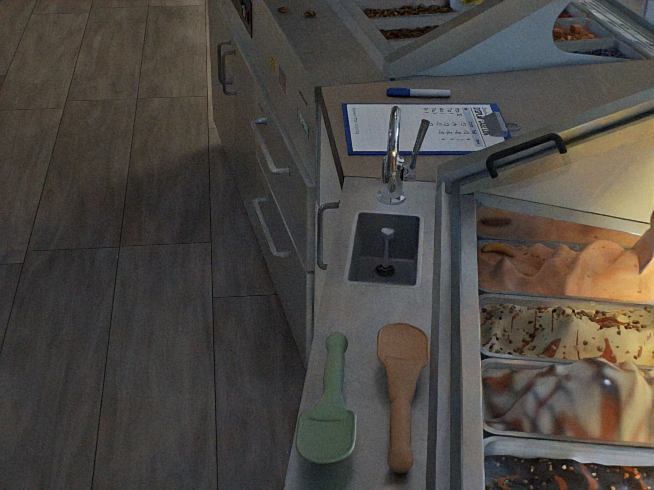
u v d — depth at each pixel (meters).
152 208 3.532
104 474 2.442
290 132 2.537
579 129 1.661
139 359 2.820
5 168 3.766
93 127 4.075
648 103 1.623
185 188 3.658
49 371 2.768
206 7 5.333
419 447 1.222
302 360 2.667
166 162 3.827
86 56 4.722
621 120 1.644
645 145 1.689
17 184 3.663
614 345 1.493
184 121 4.137
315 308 2.518
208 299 3.072
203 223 3.452
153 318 2.984
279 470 2.465
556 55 2.276
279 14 2.528
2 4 5.331
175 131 4.056
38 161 3.818
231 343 2.889
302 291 2.553
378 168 1.835
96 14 5.216
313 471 1.185
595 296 1.633
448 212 1.696
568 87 2.168
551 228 1.742
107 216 3.480
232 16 3.238
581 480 1.301
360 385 1.319
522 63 2.265
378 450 1.217
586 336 1.498
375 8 2.869
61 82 4.458
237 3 3.085
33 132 4.028
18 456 2.487
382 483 1.170
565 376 1.376
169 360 2.819
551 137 1.633
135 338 2.901
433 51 2.173
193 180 3.710
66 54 4.740
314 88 2.151
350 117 2.007
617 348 1.493
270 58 2.683
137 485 2.413
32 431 2.564
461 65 2.229
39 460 2.477
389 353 1.324
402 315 1.452
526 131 1.978
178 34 4.986
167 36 4.960
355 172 1.820
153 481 2.425
